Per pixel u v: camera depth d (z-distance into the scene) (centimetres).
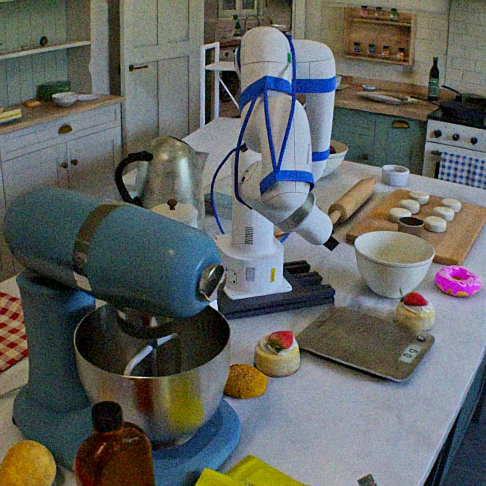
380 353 104.4
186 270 66.2
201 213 149.7
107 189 361.2
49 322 81.4
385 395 96.4
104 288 70.3
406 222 152.7
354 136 342.4
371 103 330.3
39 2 324.9
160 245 66.9
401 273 119.4
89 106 325.5
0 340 107.2
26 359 103.2
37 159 306.8
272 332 104.4
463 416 180.8
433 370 102.6
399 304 116.1
